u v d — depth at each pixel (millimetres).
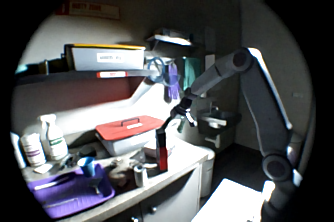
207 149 1416
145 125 840
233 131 2337
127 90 1018
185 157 684
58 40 691
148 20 1012
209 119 1472
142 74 732
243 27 1889
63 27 690
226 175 1748
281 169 280
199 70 1345
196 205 836
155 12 1033
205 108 1671
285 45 1507
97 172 585
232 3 1706
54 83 726
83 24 753
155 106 1204
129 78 993
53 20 643
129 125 856
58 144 681
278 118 289
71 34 726
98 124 931
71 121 820
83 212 384
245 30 1879
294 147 1410
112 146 691
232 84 2016
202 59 1485
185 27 1254
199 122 1596
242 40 1956
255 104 332
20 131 643
